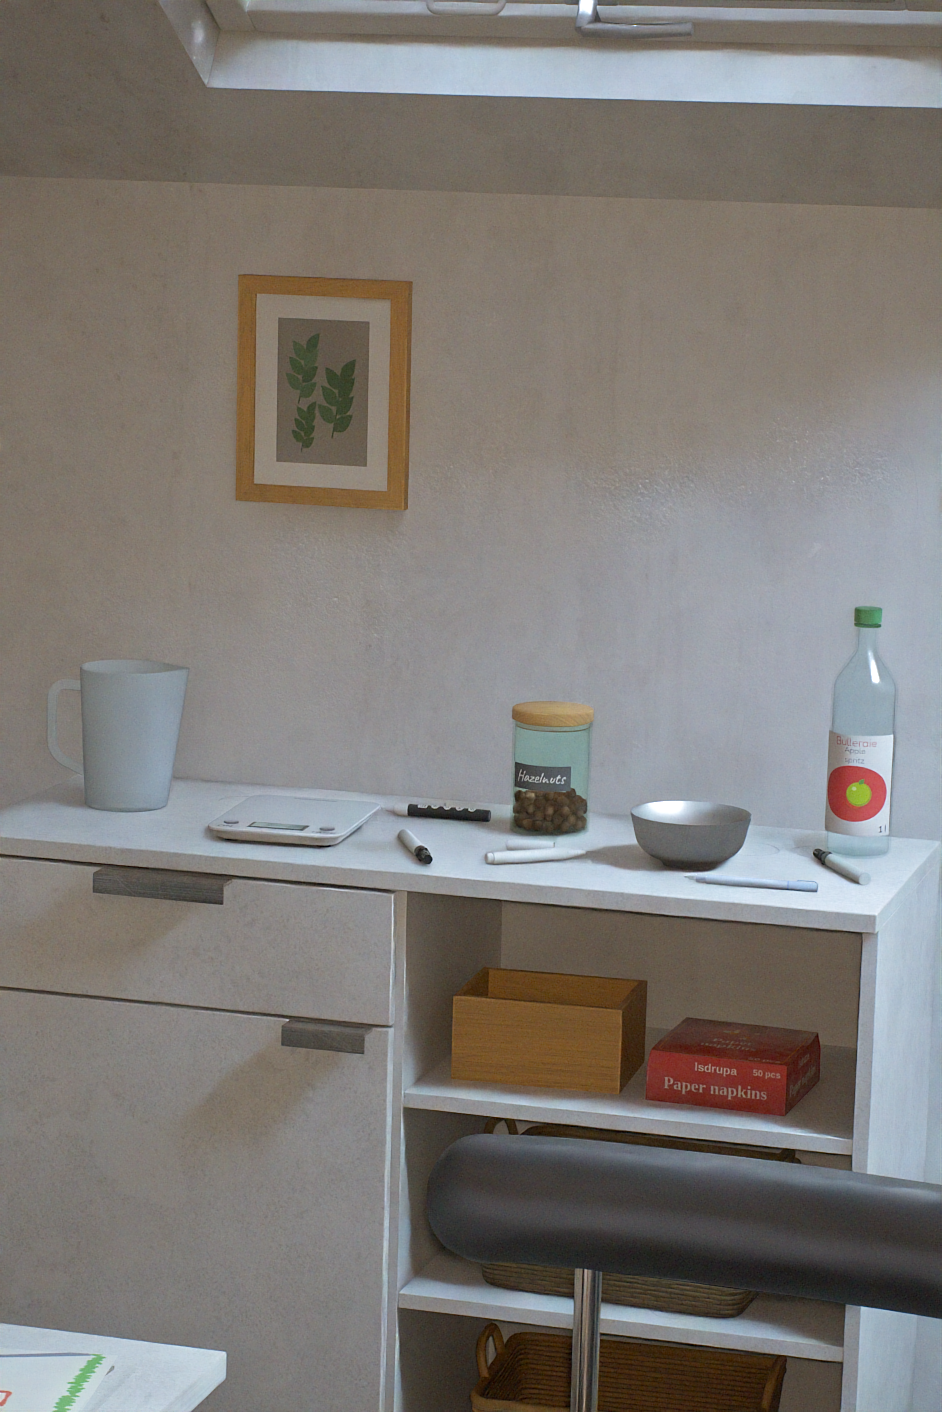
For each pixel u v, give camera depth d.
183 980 4.196
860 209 4.271
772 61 4.107
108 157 4.478
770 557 4.365
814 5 4.045
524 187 4.367
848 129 4.112
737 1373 4.399
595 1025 4.171
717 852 4.126
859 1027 3.994
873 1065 4.002
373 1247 4.179
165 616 4.600
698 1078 4.132
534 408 4.421
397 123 4.275
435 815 4.400
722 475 4.367
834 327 4.301
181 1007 4.206
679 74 4.129
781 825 4.412
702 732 4.422
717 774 4.425
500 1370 4.362
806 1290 3.231
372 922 4.118
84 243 4.555
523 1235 3.293
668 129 4.180
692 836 4.111
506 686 4.485
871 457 4.312
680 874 4.126
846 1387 4.061
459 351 4.437
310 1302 4.212
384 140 4.319
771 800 4.411
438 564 4.486
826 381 4.313
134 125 4.390
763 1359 4.390
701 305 4.342
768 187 4.266
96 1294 4.290
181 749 4.621
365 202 4.442
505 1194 3.289
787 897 4.022
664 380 4.369
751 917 3.990
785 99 4.084
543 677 4.469
